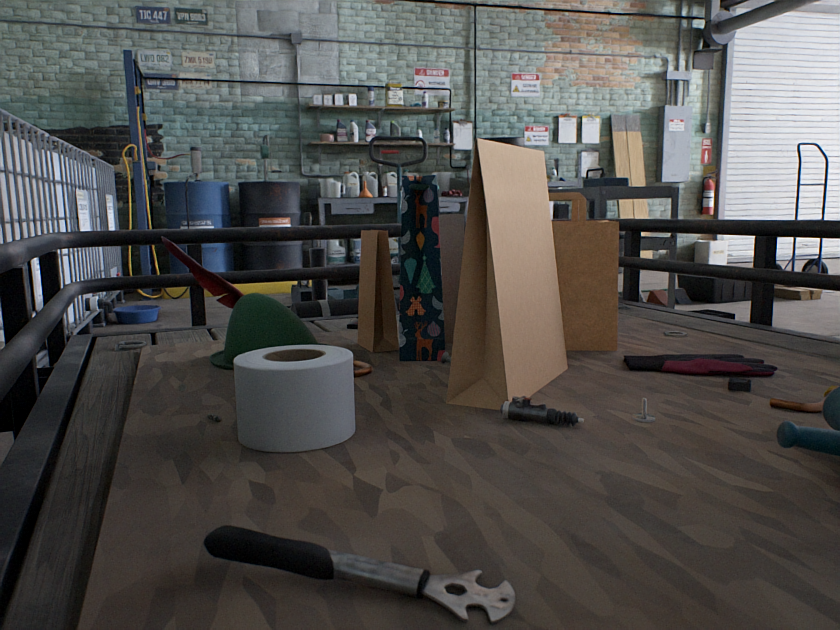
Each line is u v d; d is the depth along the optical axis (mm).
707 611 512
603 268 1414
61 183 3684
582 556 593
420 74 7442
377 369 1291
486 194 988
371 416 1000
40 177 3213
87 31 6495
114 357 1503
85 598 544
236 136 6995
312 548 559
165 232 1860
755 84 8617
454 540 624
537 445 868
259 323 1321
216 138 6943
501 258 1021
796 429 705
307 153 7219
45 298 1627
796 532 632
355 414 1011
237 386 881
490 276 1003
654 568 572
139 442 906
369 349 1459
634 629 492
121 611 525
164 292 6216
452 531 642
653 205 8506
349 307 2178
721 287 5359
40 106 6467
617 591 539
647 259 2109
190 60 6774
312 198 6971
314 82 7142
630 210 8134
